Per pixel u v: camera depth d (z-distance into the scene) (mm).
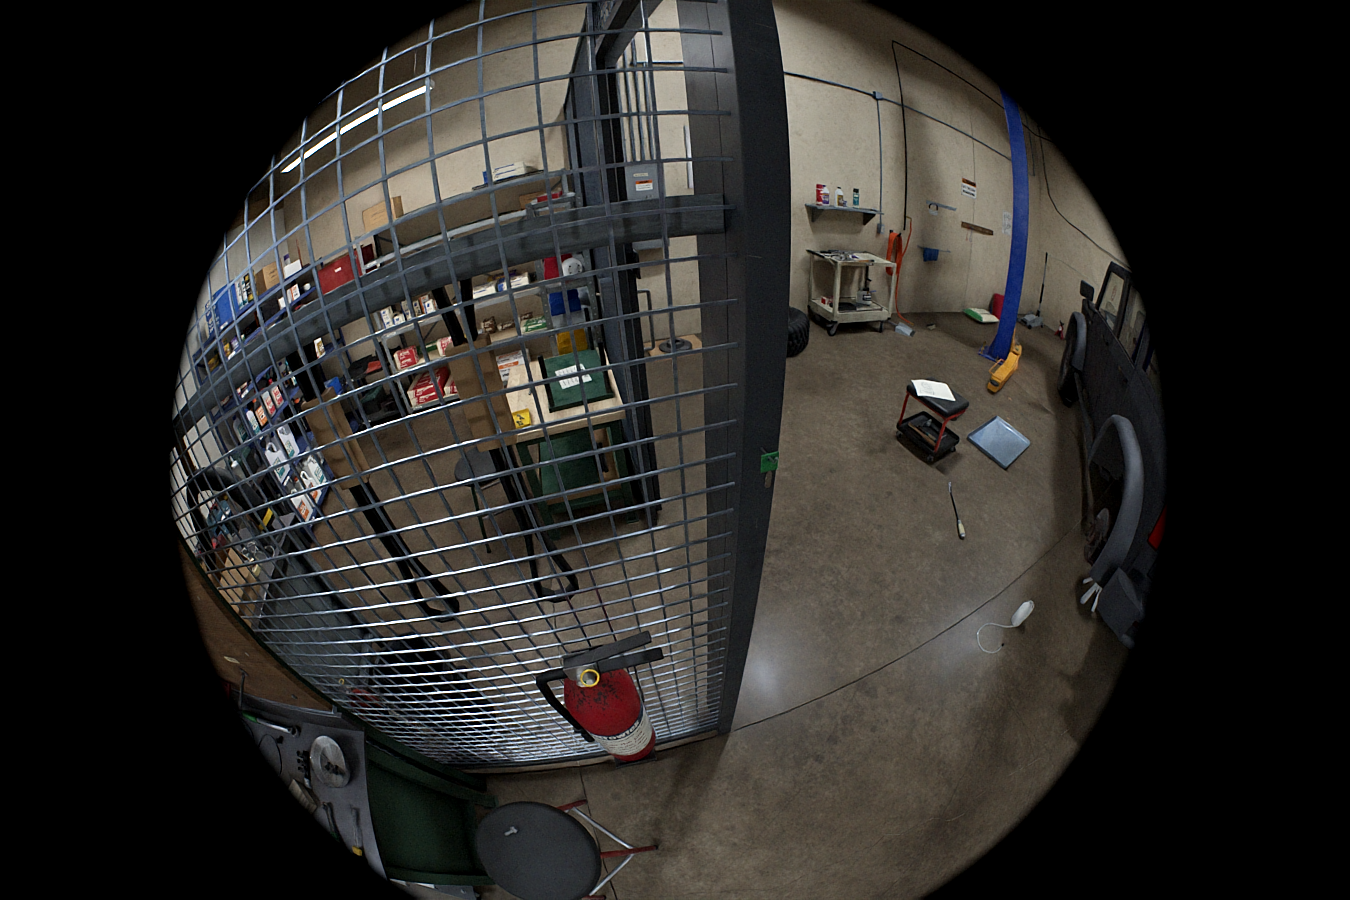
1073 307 4021
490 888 772
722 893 826
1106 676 908
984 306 4859
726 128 302
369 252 2611
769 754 1282
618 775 1257
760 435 500
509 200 2893
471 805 953
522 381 2130
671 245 3546
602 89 957
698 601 1864
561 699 1515
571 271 2100
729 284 419
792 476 2452
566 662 564
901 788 1040
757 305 395
